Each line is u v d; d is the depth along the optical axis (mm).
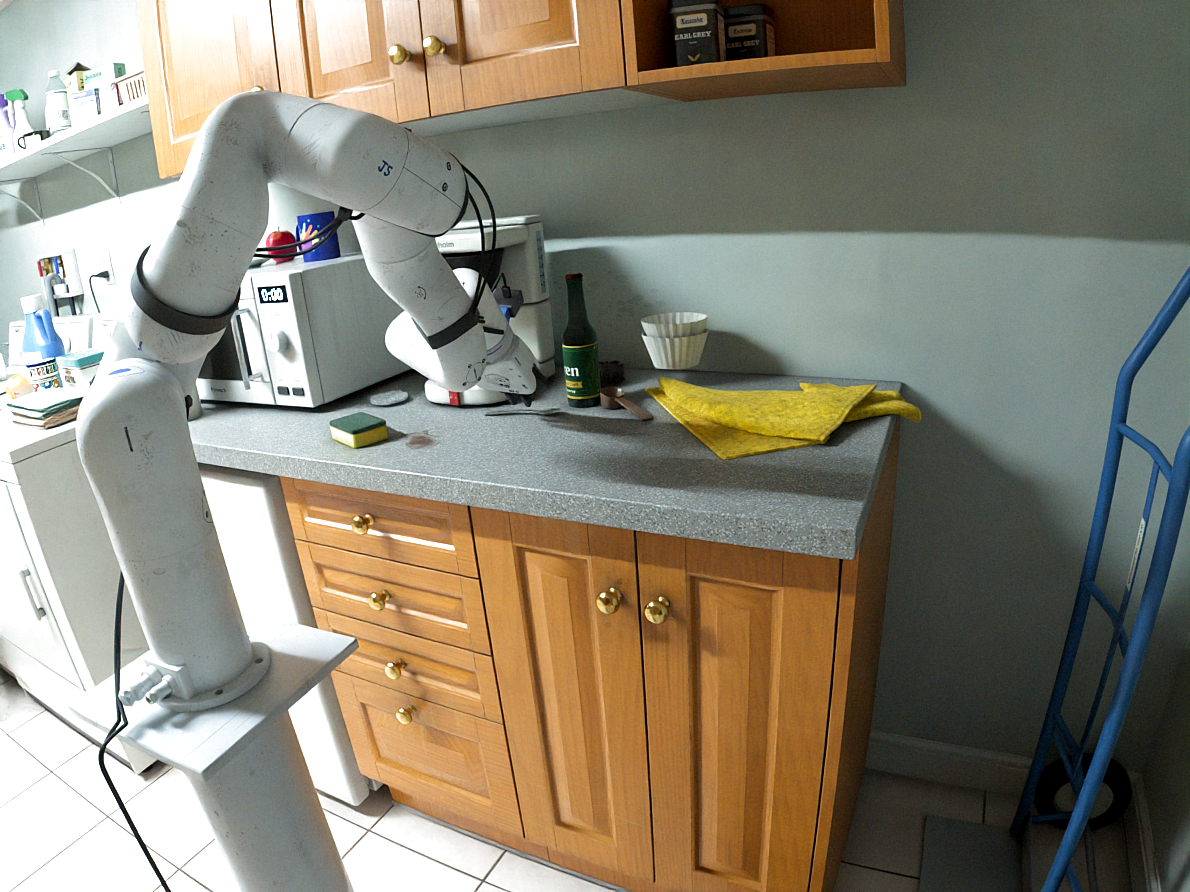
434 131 1428
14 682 2081
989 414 1240
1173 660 1209
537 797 1253
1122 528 1188
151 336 563
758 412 1106
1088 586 1107
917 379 1280
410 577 1194
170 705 636
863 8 1074
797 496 872
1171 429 1097
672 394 1250
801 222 1278
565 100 1132
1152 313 1056
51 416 1482
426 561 1162
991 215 1128
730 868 1111
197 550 625
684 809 1101
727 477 944
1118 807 1248
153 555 598
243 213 573
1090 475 1188
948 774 1502
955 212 1154
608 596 981
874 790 1526
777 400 1131
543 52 1051
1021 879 1233
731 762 1026
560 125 1416
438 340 851
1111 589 1230
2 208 2549
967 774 1480
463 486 1015
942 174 1142
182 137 1470
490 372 1093
